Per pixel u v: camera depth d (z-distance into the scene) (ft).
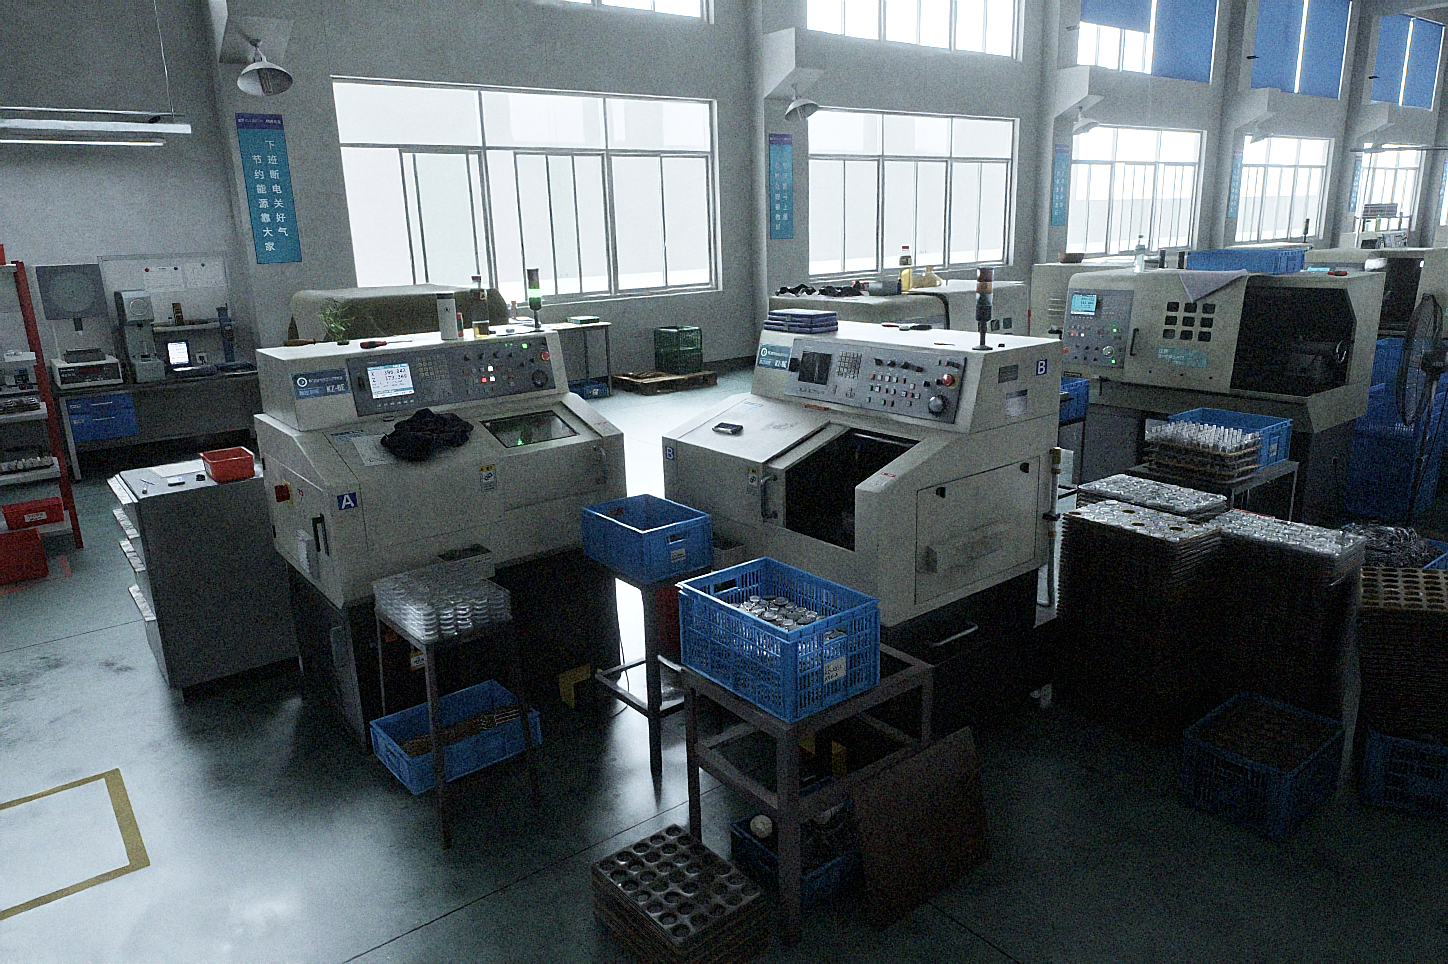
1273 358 19.149
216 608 12.970
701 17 37.348
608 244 36.652
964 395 10.017
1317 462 17.757
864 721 9.420
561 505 11.914
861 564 9.604
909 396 10.526
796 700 7.764
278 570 13.379
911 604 9.868
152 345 26.377
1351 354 17.610
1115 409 20.271
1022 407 10.431
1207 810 9.905
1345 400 17.787
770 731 7.888
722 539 11.041
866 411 11.052
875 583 9.496
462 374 12.304
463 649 11.038
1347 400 17.847
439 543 11.009
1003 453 10.374
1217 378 17.809
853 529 9.804
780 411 11.692
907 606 9.833
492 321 21.318
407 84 30.899
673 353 36.445
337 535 10.274
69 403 24.559
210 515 12.714
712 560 10.914
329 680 12.025
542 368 12.973
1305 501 17.744
